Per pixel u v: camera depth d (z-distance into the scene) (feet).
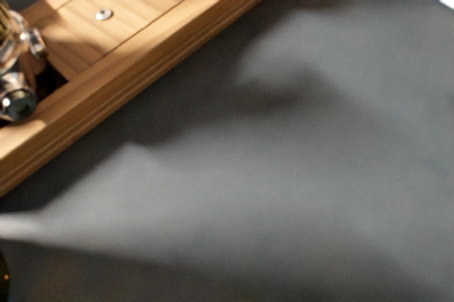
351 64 0.676
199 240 0.554
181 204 0.581
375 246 0.531
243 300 0.512
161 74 0.691
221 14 0.703
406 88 0.644
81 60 0.635
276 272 0.525
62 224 0.581
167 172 0.607
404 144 0.598
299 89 0.660
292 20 0.734
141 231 0.567
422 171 0.575
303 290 0.512
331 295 0.506
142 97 0.678
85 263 0.551
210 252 0.545
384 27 0.709
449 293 0.497
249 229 0.555
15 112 0.542
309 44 0.704
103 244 0.562
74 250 0.561
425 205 0.551
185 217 0.571
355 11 0.732
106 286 0.534
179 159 0.616
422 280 0.506
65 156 0.635
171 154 0.622
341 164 0.591
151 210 0.580
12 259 0.562
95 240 0.566
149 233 0.564
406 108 0.627
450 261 0.514
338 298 0.504
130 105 0.672
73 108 0.597
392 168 0.581
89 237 0.569
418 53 0.676
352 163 0.590
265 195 0.577
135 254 0.552
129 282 0.534
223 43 0.721
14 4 0.817
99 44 0.649
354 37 0.703
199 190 0.589
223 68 0.694
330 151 0.602
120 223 0.575
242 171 0.598
